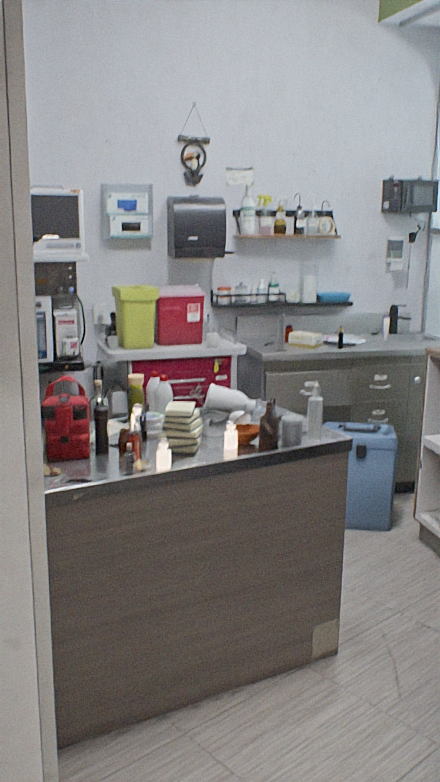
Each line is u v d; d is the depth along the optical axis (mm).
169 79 4220
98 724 2498
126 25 4099
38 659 948
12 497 891
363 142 4586
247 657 2758
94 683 2456
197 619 2608
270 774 2357
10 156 804
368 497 4089
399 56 4517
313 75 4416
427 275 4878
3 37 776
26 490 894
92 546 2346
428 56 4562
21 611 928
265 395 4184
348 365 4329
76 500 2282
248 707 2673
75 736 2463
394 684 2810
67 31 4033
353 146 4576
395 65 4524
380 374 4394
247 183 4466
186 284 4516
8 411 867
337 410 4378
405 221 4774
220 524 2570
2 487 886
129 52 4135
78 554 2327
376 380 4397
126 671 2508
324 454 2729
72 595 2347
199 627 2620
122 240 4362
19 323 847
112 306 4436
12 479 886
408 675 2865
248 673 2777
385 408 4455
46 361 3967
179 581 2536
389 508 4094
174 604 2546
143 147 4271
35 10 3971
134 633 2492
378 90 4534
